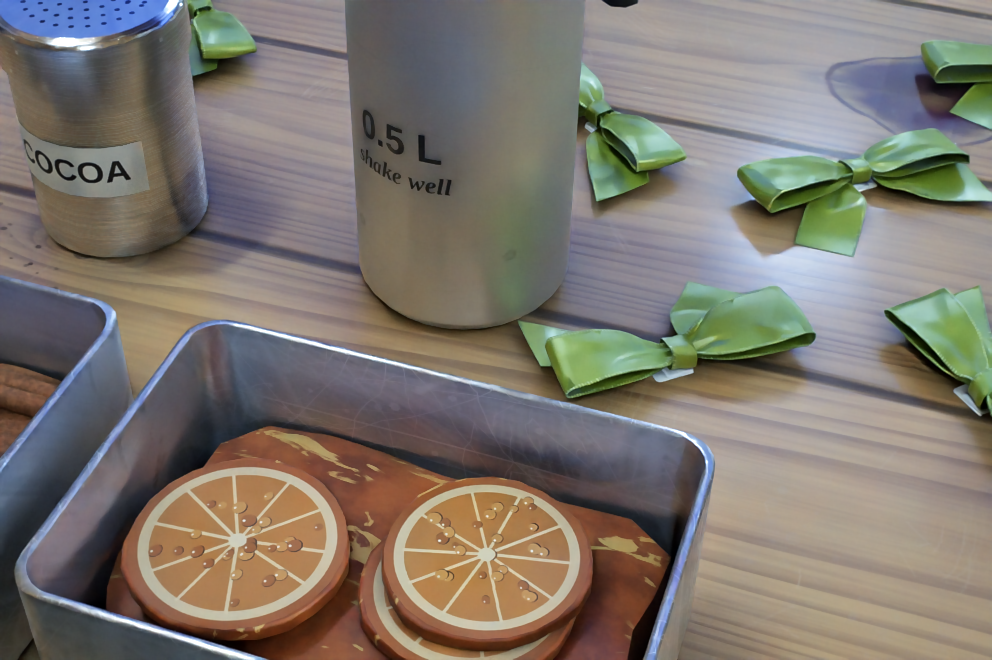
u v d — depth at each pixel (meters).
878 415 0.516
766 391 0.524
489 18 0.455
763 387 0.526
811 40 0.701
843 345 0.543
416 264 0.524
